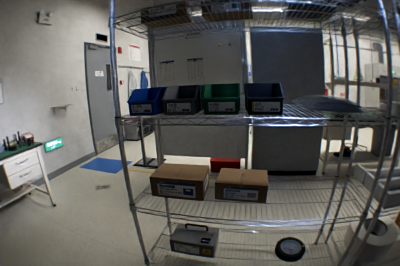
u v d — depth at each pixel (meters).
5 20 1.476
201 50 2.199
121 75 4.217
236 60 2.117
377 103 3.632
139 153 3.523
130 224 1.587
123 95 4.335
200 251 1.038
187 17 0.830
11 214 1.455
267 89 0.889
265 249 1.192
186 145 2.534
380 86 1.688
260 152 2.327
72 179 2.457
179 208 1.835
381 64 3.339
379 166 0.549
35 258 0.992
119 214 1.732
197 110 0.827
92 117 3.375
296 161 2.217
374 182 0.569
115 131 4.074
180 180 0.950
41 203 1.780
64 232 1.378
